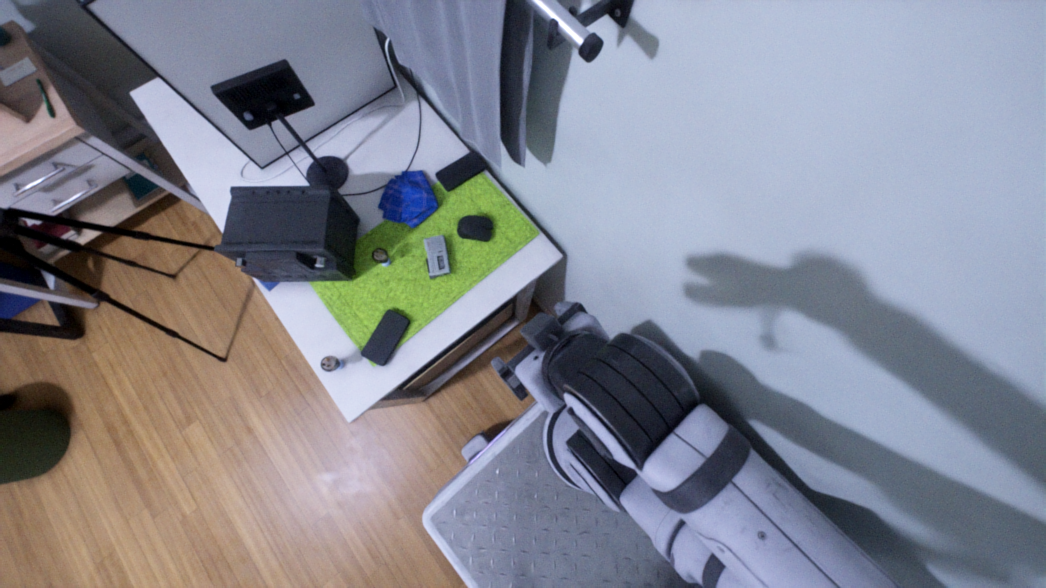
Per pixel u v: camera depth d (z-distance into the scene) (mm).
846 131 336
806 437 690
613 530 719
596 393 247
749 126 406
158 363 1708
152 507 1557
